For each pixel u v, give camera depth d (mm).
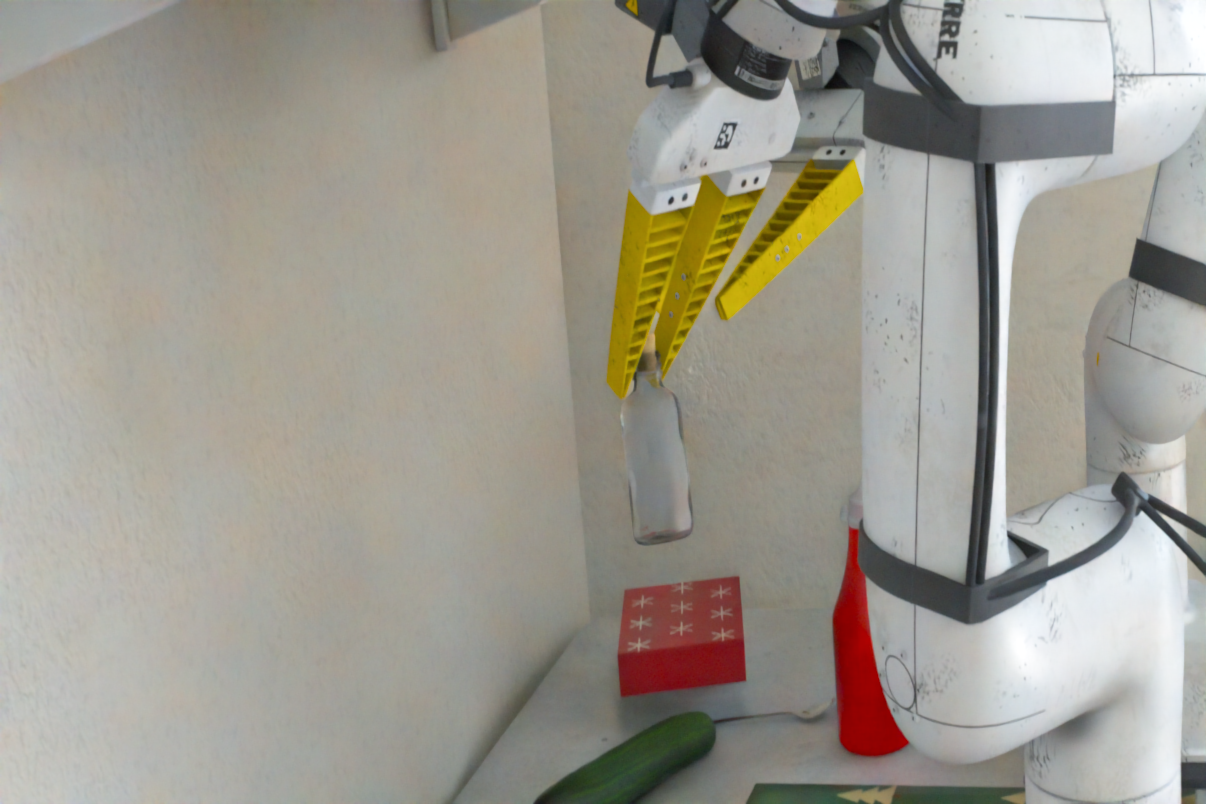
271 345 1141
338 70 1250
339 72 1252
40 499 890
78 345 926
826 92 1152
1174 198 1121
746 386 1758
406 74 1373
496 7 1403
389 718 1315
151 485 994
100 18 713
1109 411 1260
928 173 652
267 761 1124
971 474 674
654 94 1711
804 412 1756
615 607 1823
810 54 917
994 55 645
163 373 1009
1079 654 737
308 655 1184
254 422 1116
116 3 711
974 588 675
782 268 1059
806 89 1169
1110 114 685
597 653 1666
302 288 1187
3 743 856
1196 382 1145
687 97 910
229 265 1088
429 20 1423
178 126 1031
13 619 866
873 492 708
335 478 1232
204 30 1064
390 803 1314
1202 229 1119
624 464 1790
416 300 1384
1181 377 1140
